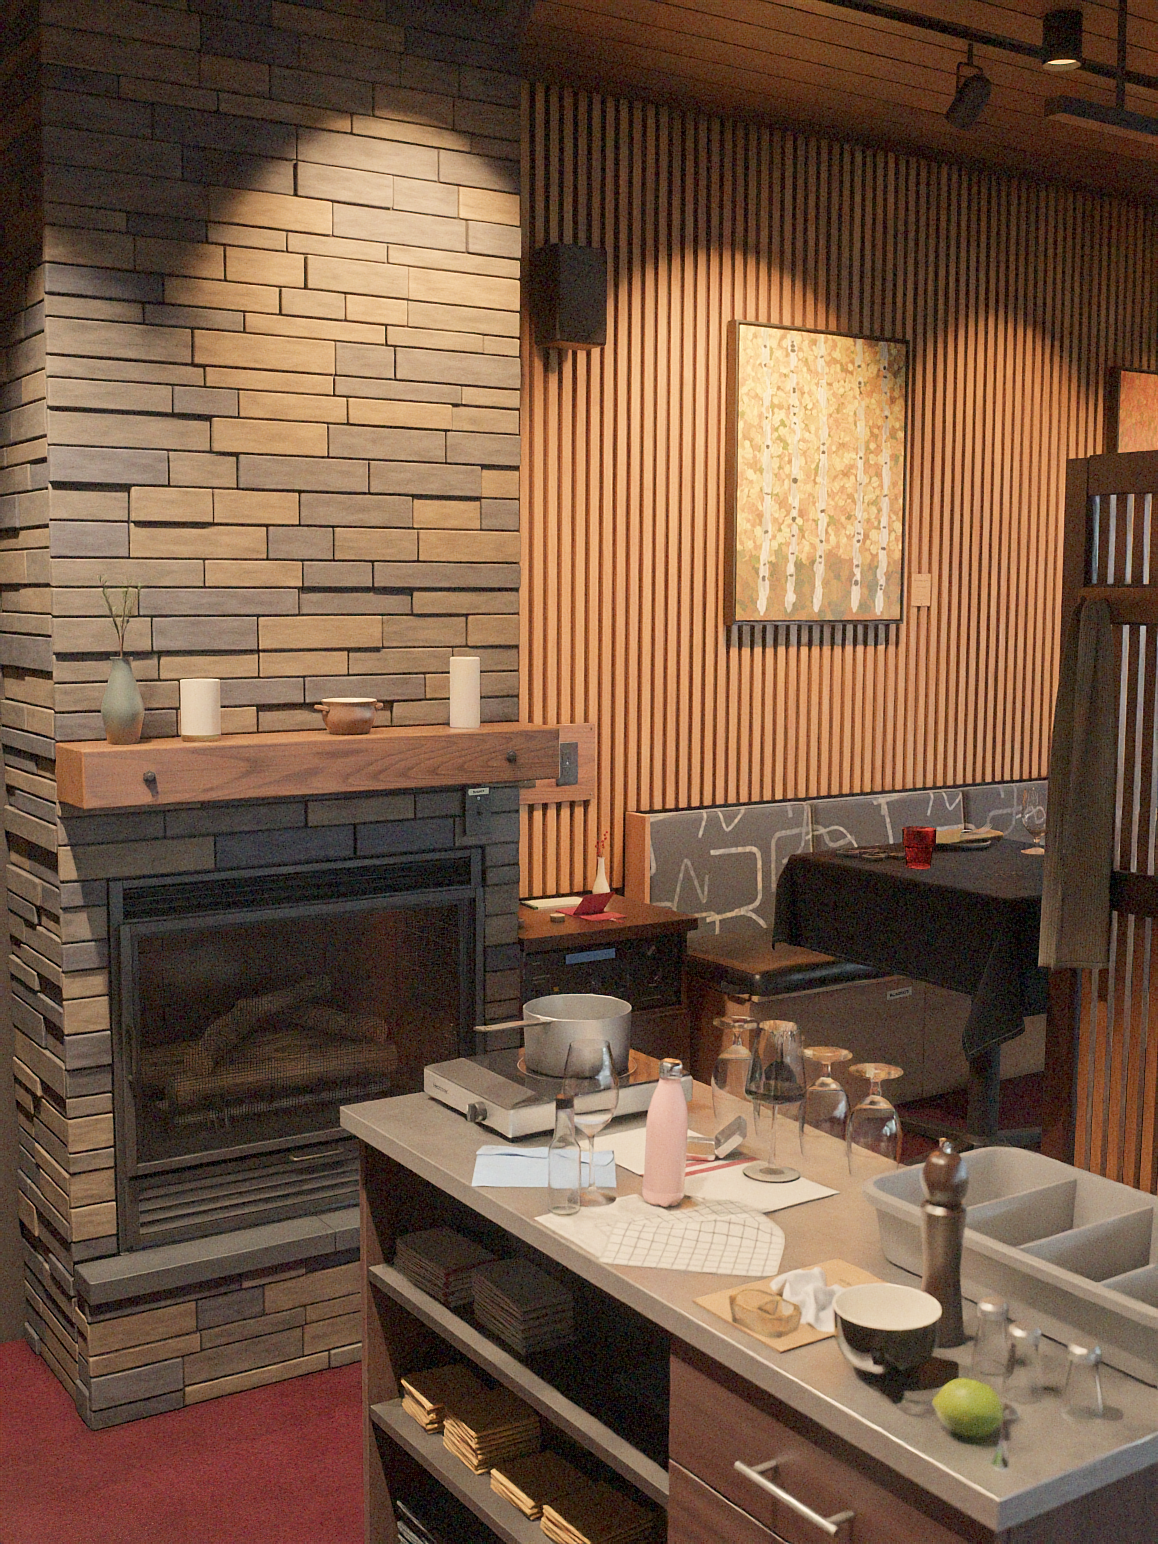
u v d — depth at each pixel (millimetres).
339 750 3582
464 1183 2475
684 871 4772
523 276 4391
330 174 3633
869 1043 4592
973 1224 2127
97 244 3372
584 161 4459
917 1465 1696
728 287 4757
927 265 5173
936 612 5321
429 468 3834
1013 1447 1705
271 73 3547
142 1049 3573
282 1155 3786
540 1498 2539
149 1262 3562
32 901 3643
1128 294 5683
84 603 3430
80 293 3366
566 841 4631
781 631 4980
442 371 3829
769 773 5005
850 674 5145
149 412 3472
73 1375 3630
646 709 4737
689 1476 2052
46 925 3598
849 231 5000
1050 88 4369
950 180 5192
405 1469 2933
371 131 3678
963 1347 1934
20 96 3427
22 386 3507
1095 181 5363
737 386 4750
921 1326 1820
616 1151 2602
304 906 3742
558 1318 2549
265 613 3647
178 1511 3210
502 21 3290
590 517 4575
